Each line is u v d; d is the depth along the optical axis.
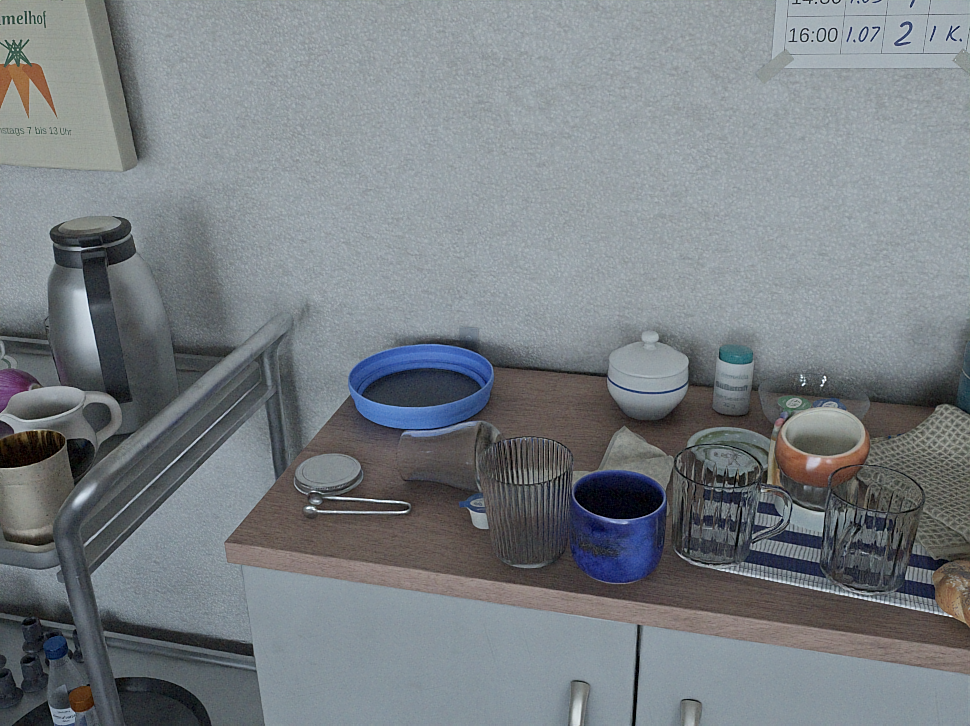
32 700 1.554
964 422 1.021
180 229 1.358
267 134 1.265
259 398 1.311
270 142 1.269
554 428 1.141
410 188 1.247
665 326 1.238
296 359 1.400
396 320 1.332
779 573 0.881
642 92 1.126
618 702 0.912
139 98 1.289
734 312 1.208
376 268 1.307
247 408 1.285
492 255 1.257
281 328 1.257
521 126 1.178
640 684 0.897
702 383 1.258
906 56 1.041
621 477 0.910
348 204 1.278
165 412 1.027
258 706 1.534
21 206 1.408
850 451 0.894
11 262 1.455
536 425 1.148
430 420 1.134
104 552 0.999
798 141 1.106
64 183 1.374
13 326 1.505
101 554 0.995
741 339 1.220
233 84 1.248
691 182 1.155
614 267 1.223
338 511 0.973
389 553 0.922
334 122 1.235
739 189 1.144
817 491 0.910
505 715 0.955
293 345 1.391
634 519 0.835
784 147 1.112
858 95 1.070
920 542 0.907
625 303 1.239
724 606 0.844
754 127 1.111
